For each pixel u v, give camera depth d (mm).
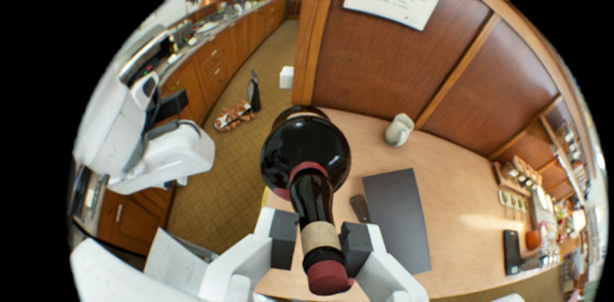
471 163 764
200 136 164
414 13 271
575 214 761
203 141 179
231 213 1328
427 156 704
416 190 504
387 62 475
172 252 550
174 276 525
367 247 73
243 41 1487
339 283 61
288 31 2394
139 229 773
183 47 768
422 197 636
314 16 322
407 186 508
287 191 124
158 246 538
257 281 68
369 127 688
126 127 81
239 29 1236
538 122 440
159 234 552
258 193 1415
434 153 719
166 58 705
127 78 368
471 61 375
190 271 550
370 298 76
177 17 562
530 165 752
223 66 1365
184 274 539
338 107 689
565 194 871
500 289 1573
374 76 537
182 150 151
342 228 84
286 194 127
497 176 772
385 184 516
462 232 630
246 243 59
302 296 474
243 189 1401
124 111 70
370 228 82
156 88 123
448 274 569
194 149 162
